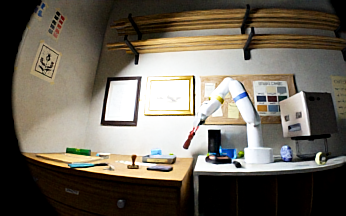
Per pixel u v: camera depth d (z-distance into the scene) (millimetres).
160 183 544
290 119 888
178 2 1643
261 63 1336
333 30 1328
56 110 1048
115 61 1530
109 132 1334
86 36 1365
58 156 775
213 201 1089
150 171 665
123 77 1443
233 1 1561
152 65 1463
